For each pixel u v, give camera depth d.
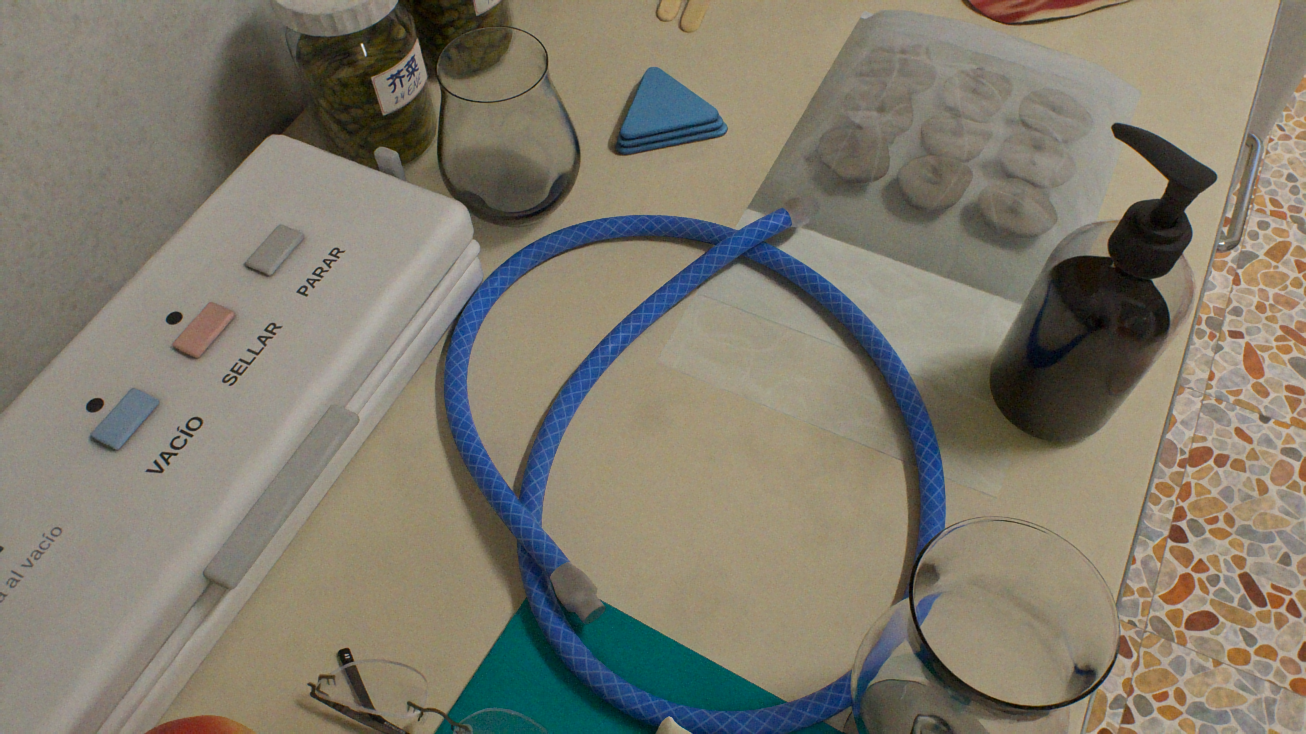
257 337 0.536
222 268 0.561
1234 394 1.631
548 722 0.501
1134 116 0.721
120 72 0.598
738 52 0.760
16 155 0.557
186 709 0.510
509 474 0.577
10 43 0.531
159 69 0.622
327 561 0.551
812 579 0.542
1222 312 1.716
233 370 0.525
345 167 0.600
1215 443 1.585
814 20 0.779
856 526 0.558
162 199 0.661
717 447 0.585
